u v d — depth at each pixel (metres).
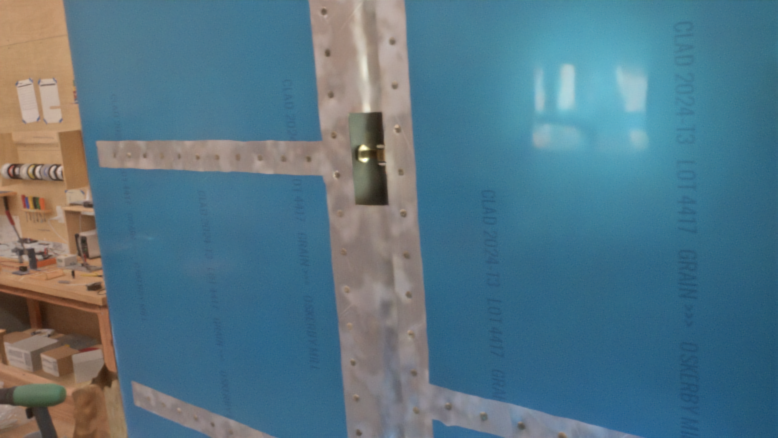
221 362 0.702
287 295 0.619
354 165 0.575
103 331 3.650
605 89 0.414
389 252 0.542
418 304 0.526
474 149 0.473
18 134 5.020
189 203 0.687
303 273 0.601
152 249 0.744
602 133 0.419
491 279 0.483
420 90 0.491
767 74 0.365
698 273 0.400
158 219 0.727
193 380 0.740
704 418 0.412
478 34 0.456
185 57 0.650
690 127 0.390
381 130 0.599
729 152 0.381
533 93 0.441
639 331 0.426
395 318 0.551
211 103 0.638
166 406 0.786
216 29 0.615
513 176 0.459
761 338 0.387
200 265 0.694
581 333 0.449
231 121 0.625
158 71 0.680
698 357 0.408
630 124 0.409
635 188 0.413
